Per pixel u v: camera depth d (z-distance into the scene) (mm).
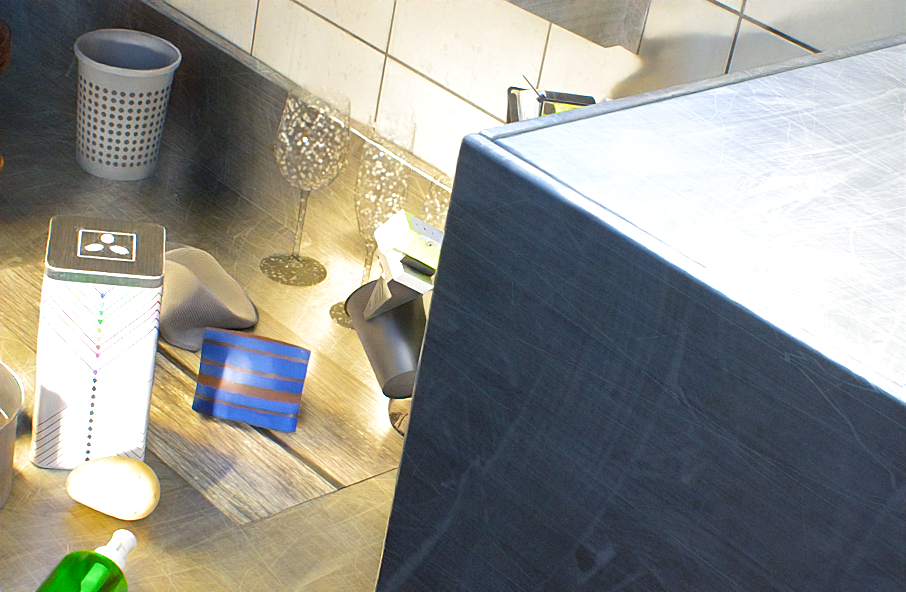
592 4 1761
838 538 779
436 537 953
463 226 893
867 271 830
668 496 839
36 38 2465
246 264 2102
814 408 773
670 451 833
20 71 2426
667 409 829
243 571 1647
